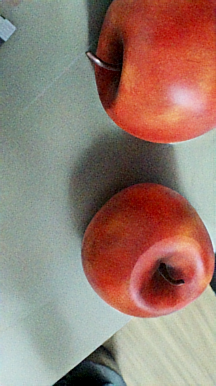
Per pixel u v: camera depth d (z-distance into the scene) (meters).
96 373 0.457
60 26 0.196
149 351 0.536
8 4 0.185
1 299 0.232
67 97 0.208
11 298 0.234
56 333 0.253
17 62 0.194
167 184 0.245
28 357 0.251
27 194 0.217
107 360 0.474
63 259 0.238
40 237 0.228
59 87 0.205
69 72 0.204
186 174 0.248
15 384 0.255
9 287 0.231
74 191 0.226
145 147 0.232
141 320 0.514
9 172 0.210
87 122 0.216
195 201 0.257
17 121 0.203
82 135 0.217
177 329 0.541
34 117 0.205
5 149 0.206
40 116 0.206
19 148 0.208
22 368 0.253
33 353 0.252
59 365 0.262
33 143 0.209
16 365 0.250
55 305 0.246
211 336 0.567
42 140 0.210
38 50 0.196
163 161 0.239
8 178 0.211
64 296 0.246
